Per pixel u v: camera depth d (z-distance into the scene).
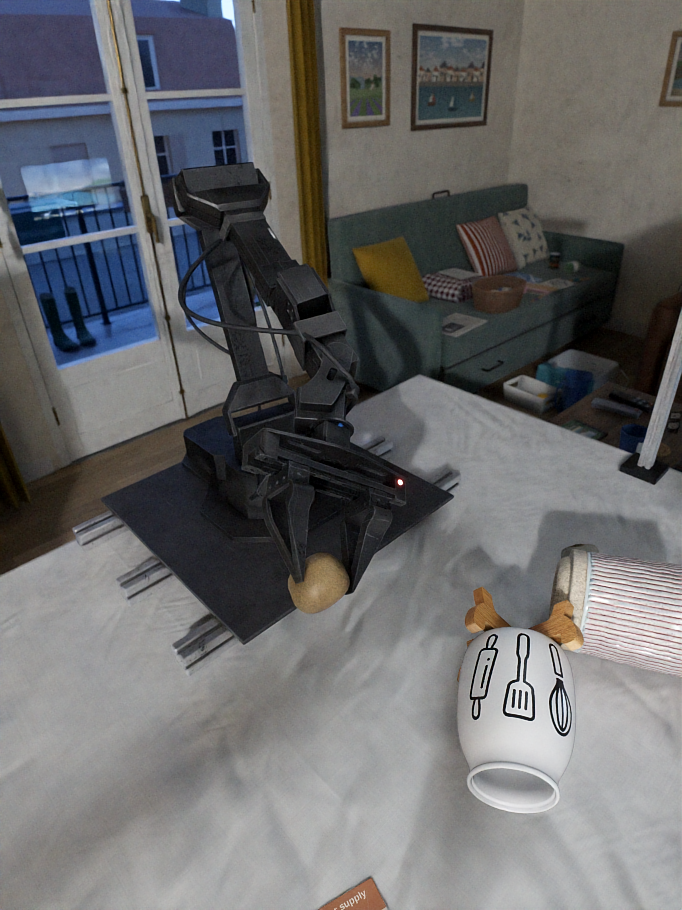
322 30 2.727
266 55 2.592
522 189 3.889
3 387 2.386
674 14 3.011
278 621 0.697
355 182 3.225
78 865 0.472
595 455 0.984
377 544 0.478
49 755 0.557
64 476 2.637
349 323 3.096
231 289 0.737
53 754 0.558
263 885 0.457
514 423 1.087
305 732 0.572
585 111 3.563
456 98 3.478
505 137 3.948
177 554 0.752
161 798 0.520
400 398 1.190
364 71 2.963
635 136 3.406
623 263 3.761
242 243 0.608
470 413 1.126
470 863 0.466
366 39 2.895
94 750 0.561
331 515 0.799
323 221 2.898
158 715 0.593
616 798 0.504
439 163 3.613
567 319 3.459
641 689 0.598
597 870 0.456
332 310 0.548
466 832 0.487
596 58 3.392
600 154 3.600
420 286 3.176
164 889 0.456
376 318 2.922
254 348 0.759
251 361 0.758
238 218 0.625
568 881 0.450
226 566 0.730
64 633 0.690
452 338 2.787
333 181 3.121
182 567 0.731
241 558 0.742
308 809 0.508
